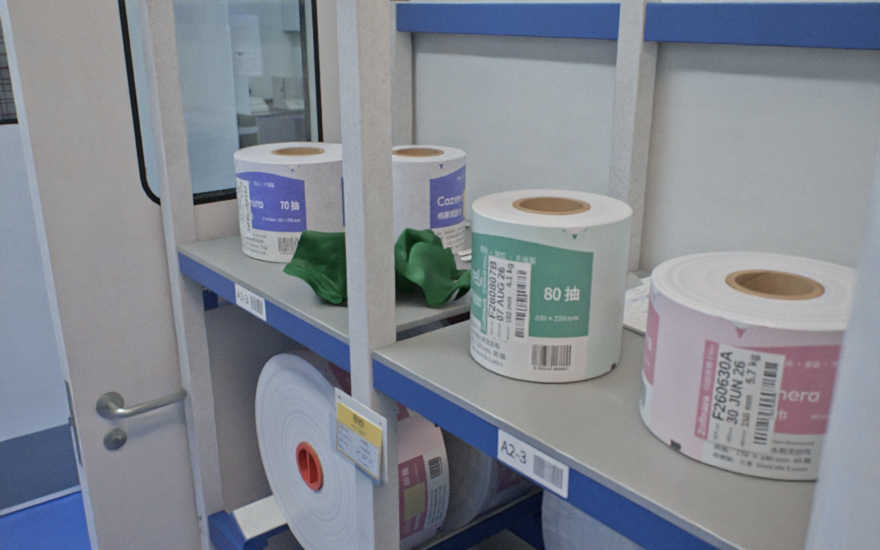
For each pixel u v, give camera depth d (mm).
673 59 1250
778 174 1159
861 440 365
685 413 782
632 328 1104
